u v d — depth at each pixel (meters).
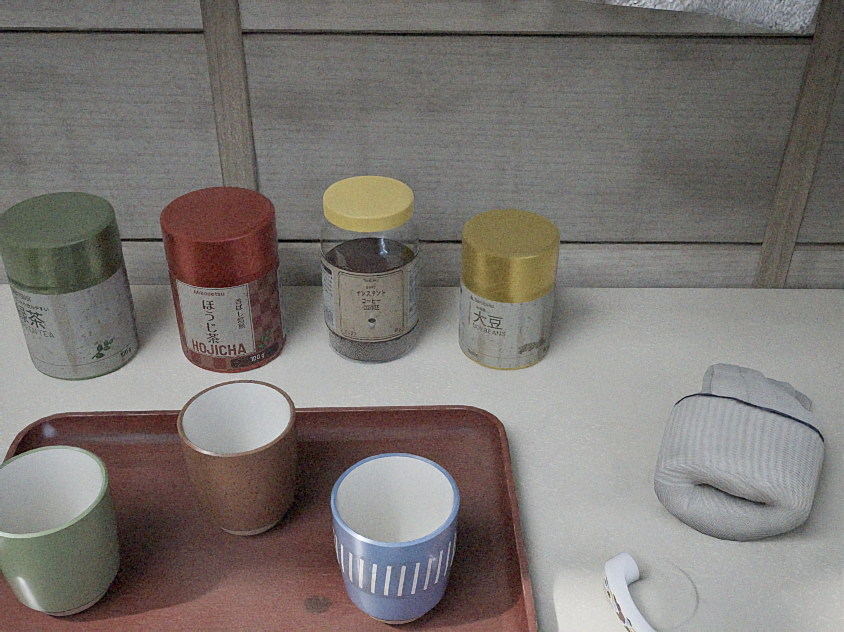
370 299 0.696
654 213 0.796
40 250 0.649
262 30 0.707
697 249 0.817
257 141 0.757
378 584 0.498
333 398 0.702
